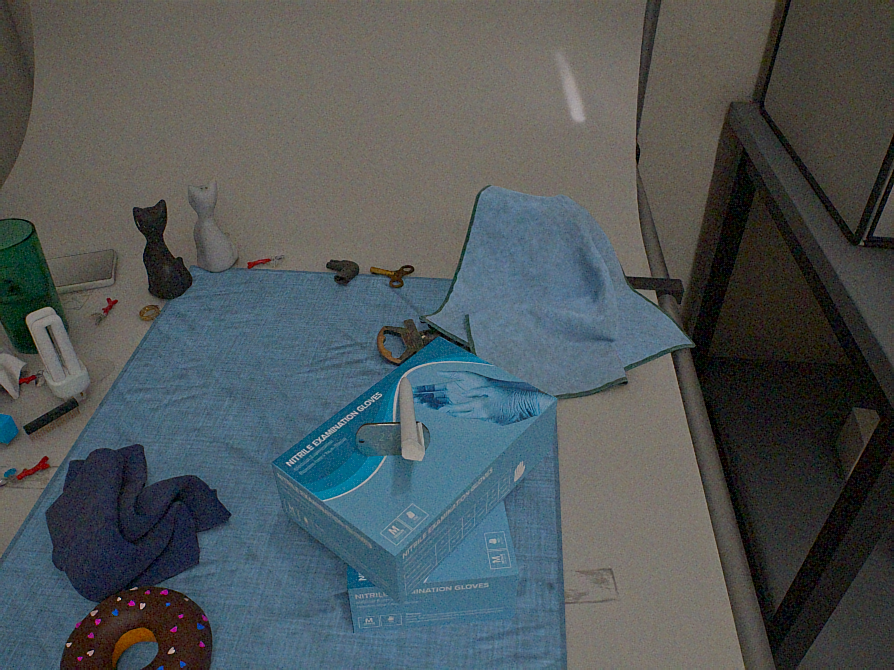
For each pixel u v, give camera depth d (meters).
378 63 1.068
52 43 1.095
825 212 0.874
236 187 1.037
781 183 0.939
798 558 1.093
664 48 1.142
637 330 0.799
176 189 1.037
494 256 0.803
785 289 1.401
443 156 1.051
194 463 0.642
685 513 0.606
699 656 0.506
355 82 1.074
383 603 0.497
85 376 0.685
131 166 1.064
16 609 0.526
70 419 0.683
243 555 0.568
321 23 1.059
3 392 0.714
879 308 0.717
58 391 0.673
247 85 1.084
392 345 0.776
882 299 0.730
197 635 0.478
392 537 0.449
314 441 0.511
